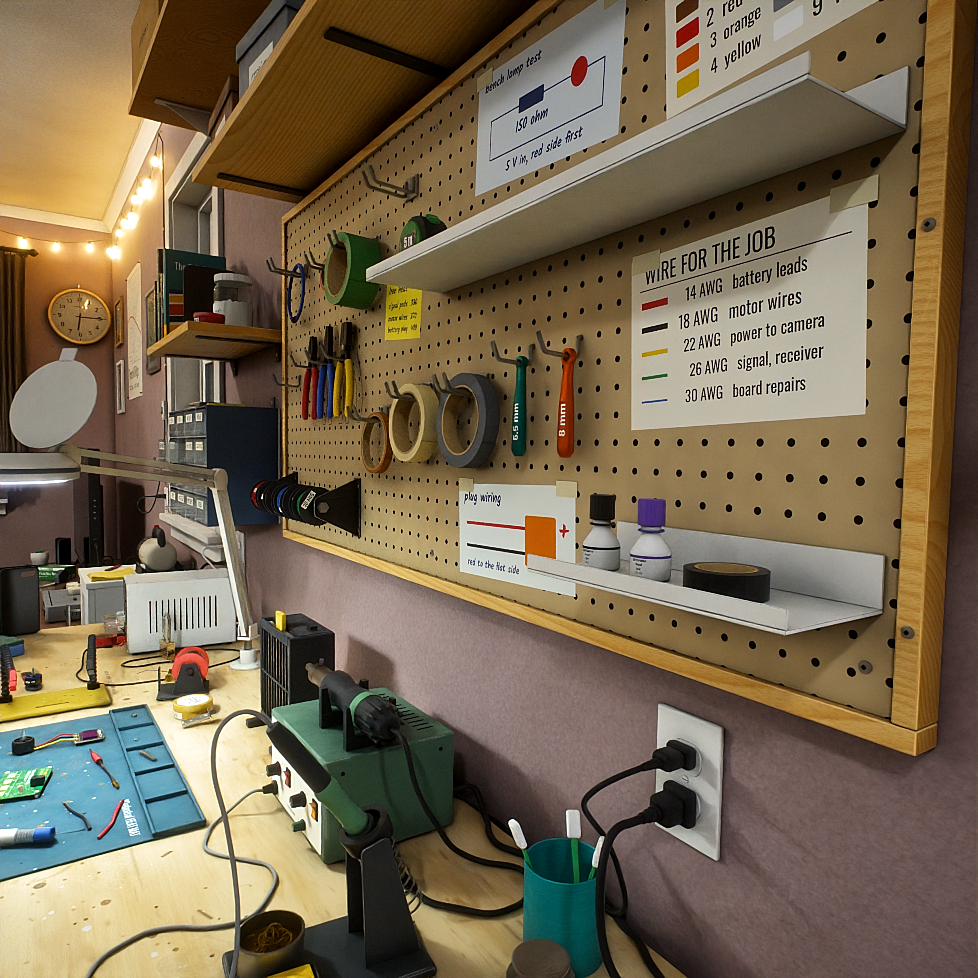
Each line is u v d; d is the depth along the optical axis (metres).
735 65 0.534
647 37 0.607
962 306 0.432
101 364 4.016
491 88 0.803
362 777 0.768
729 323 0.544
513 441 0.747
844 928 0.504
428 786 0.815
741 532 0.540
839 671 0.478
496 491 0.813
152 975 0.599
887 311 0.446
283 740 0.567
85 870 0.746
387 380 1.044
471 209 0.844
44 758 1.003
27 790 0.896
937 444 0.425
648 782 0.659
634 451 0.631
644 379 0.619
